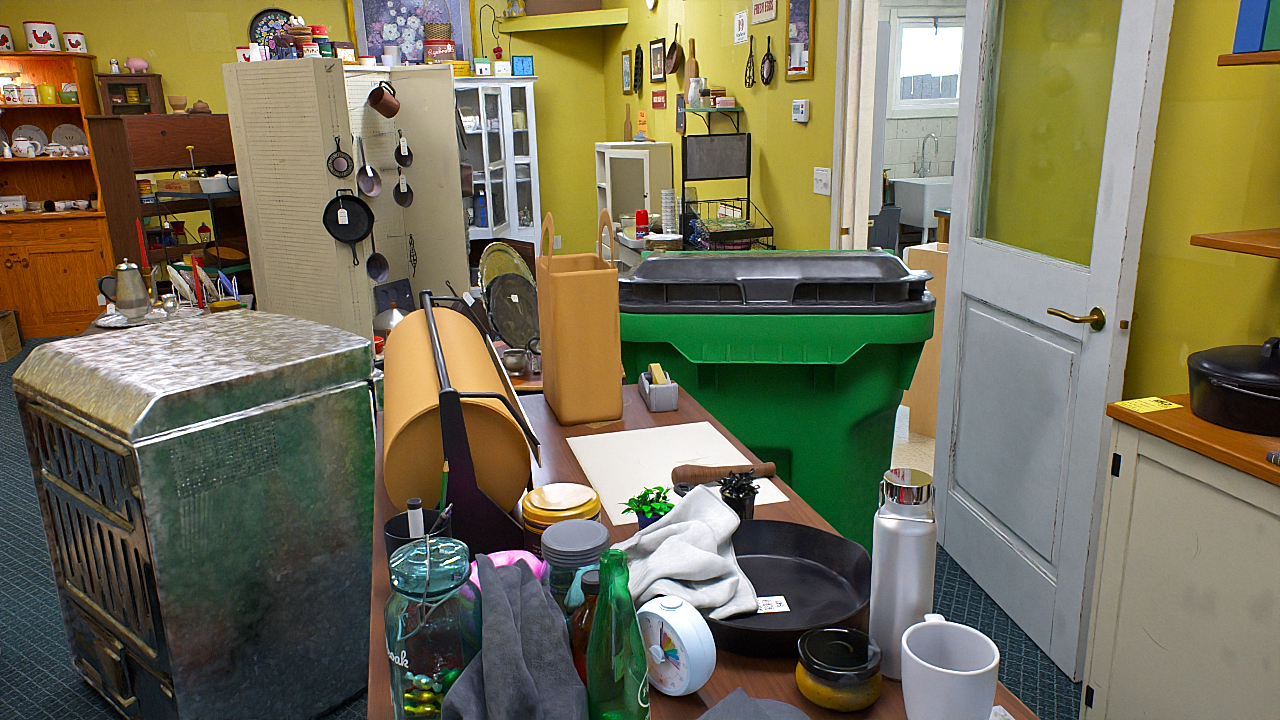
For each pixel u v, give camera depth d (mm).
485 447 1220
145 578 2058
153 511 1952
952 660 875
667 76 6018
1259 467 1616
